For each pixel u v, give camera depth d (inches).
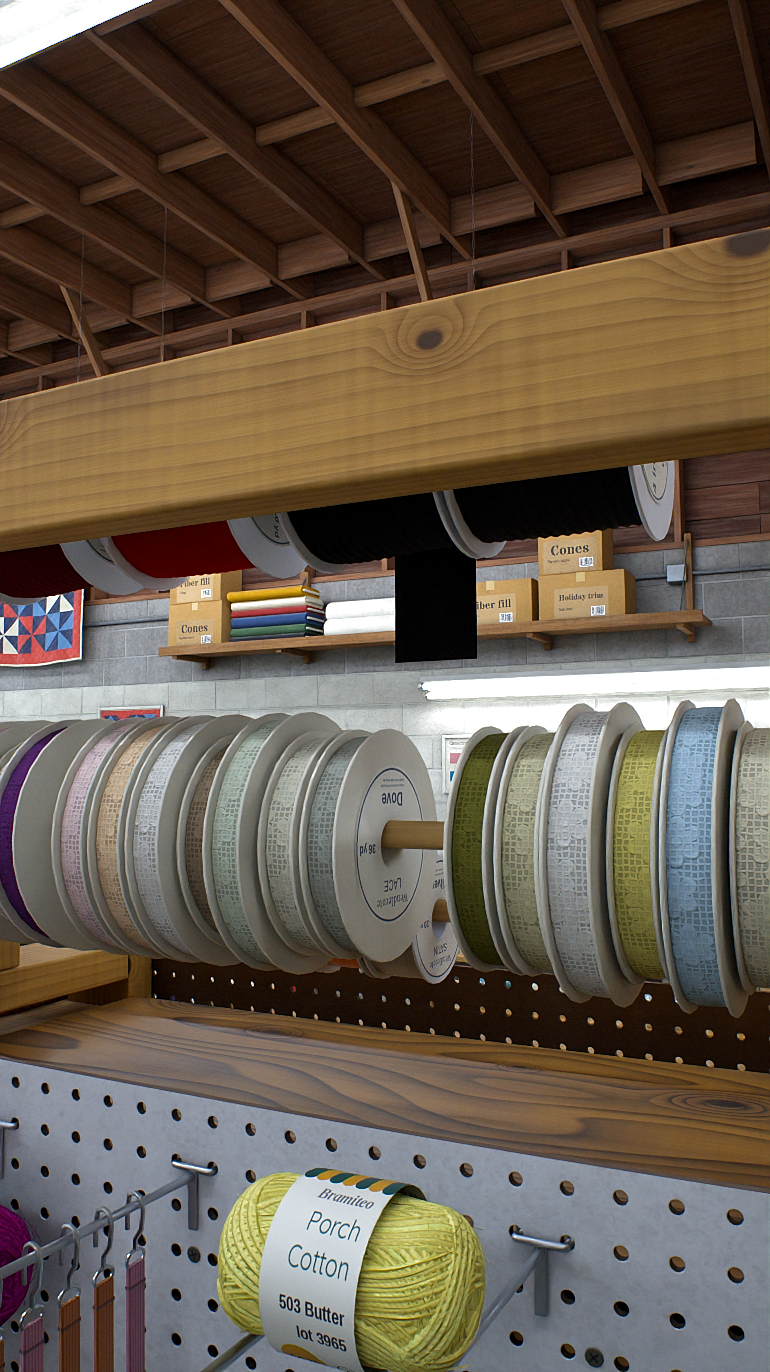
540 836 18.08
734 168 208.03
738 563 214.51
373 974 28.36
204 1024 37.28
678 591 219.79
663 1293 17.48
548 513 22.06
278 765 21.98
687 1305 17.28
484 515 22.46
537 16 173.66
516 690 231.97
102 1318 19.24
